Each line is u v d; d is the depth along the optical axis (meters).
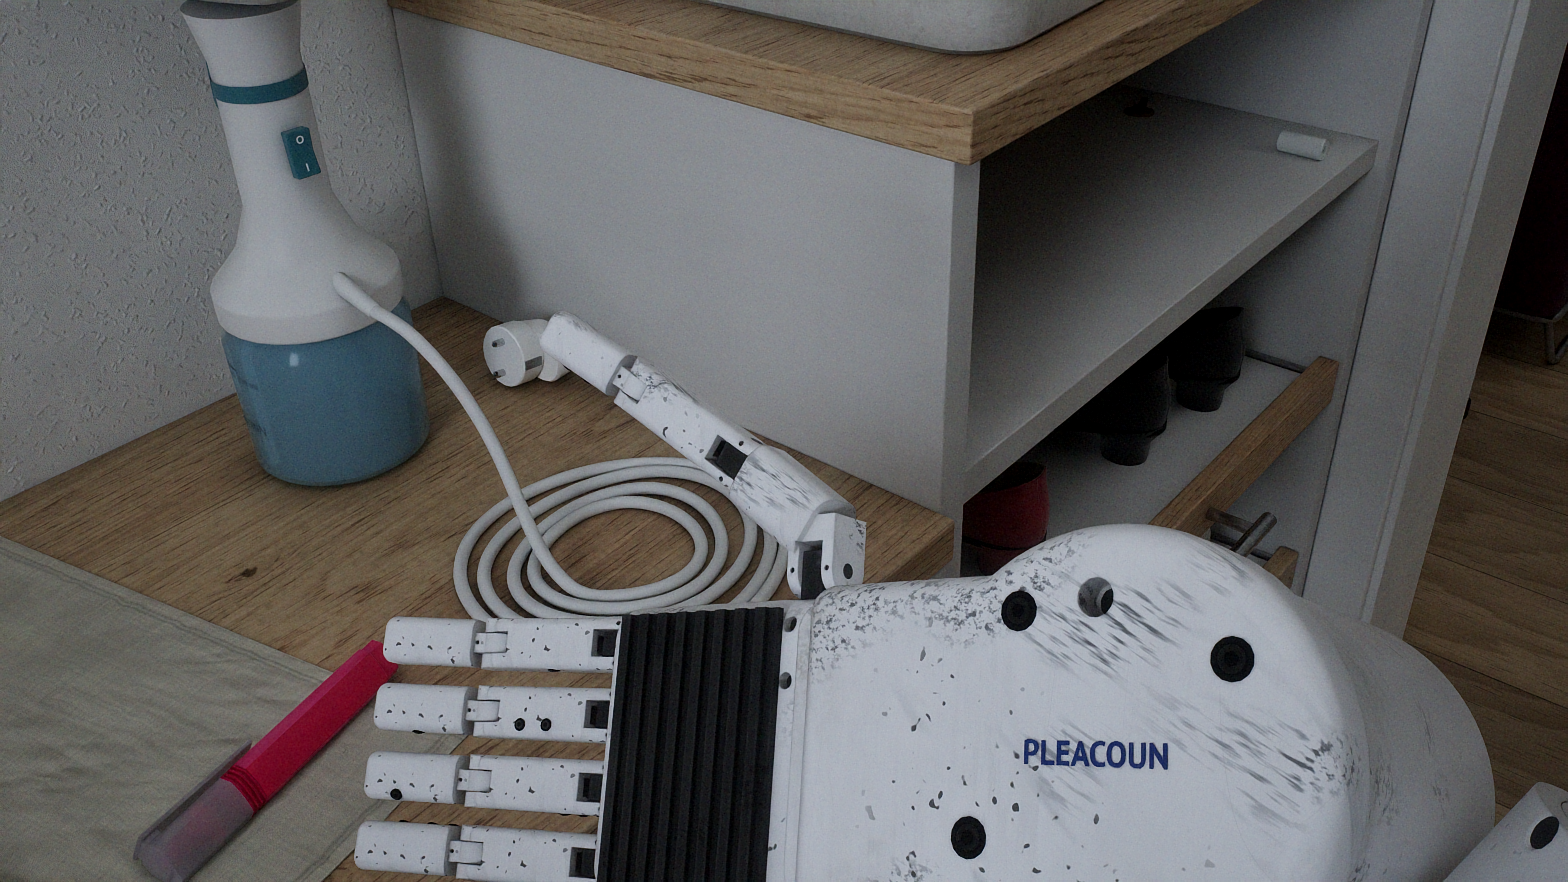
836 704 0.286
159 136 0.745
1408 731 0.259
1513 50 1.047
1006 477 1.004
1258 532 1.024
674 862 0.360
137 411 0.787
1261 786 0.227
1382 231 1.156
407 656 0.430
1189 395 1.169
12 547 0.706
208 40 0.636
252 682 0.620
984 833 0.257
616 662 0.394
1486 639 1.744
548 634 0.417
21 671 0.630
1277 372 1.221
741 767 0.353
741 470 0.386
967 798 0.261
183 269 0.780
